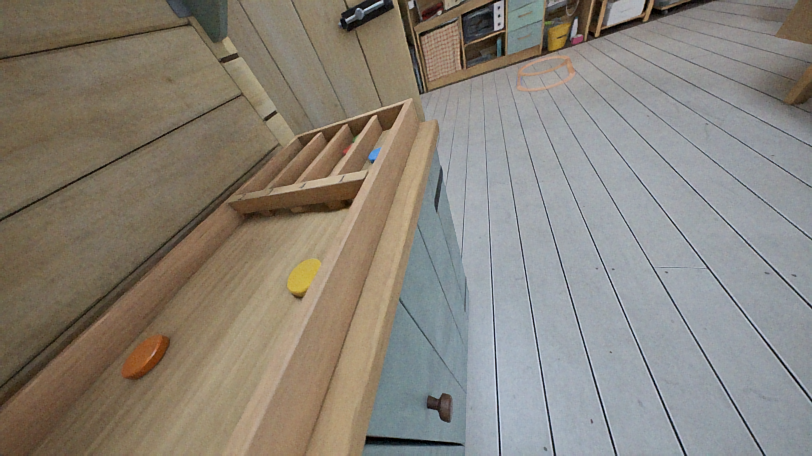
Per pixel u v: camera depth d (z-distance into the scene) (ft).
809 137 3.006
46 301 0.797
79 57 0.889
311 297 0.505
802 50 4.117
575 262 2.962
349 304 0.610
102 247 0.918
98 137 0.922
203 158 1.259
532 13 7.944
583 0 8.005
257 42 2.023
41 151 0.803
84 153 0.888
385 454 0.645
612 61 6.358
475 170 5.112
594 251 2.973
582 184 3.790
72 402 0.725
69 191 0.852
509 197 4.172
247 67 1.516
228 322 0.732
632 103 4.783
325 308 0.522
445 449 1.314
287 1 1.837
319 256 0.802
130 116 1.008
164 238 1.093
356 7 1.858
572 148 4.482
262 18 1.910
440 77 10.253
